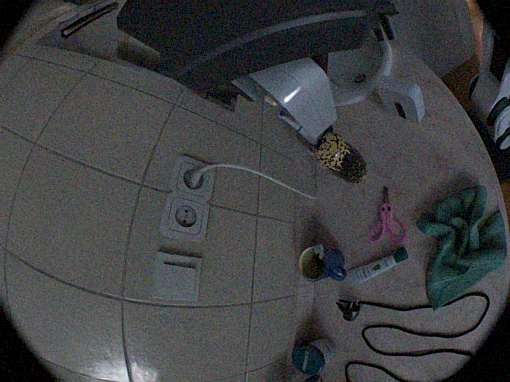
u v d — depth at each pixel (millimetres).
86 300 123
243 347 237
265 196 409
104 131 223
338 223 403
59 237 130
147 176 259
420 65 252
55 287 94
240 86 107
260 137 469
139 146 262
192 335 200
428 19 290
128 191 231
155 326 174
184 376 145
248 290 299
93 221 179
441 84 202
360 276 294
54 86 148
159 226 246
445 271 134
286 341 295
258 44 55
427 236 205
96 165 203
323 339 273
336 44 54
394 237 262
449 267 132
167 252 235
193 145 334
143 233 226
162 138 296
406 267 220
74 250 142
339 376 183
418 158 262
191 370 160
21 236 73
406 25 406
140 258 209
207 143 357
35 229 100
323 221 444
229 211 338
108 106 235
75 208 163
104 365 76
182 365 158
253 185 398
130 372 97
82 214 169
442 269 141
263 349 256
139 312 170
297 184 481
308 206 470
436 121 225
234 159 388
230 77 77
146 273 206
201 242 282
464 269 102
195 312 224
